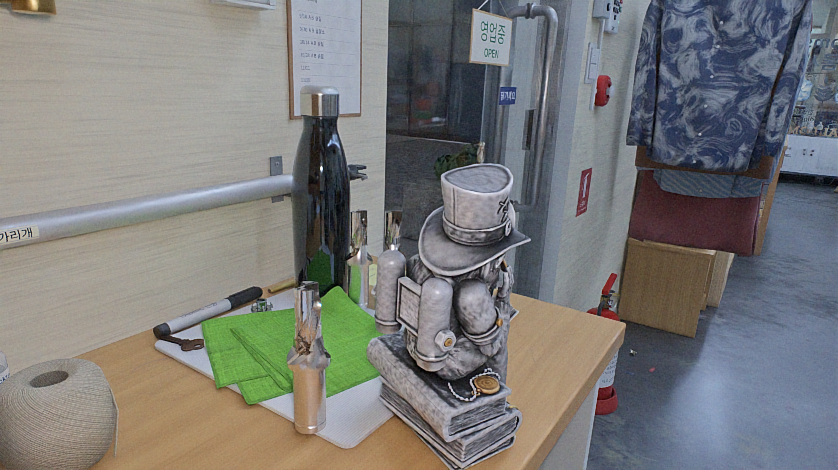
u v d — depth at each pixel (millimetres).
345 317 599
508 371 520
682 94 1824
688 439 1796
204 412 438
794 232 4571
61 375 372
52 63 455
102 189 509
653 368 2238
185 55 552
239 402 454
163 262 577
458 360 368
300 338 397
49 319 492
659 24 1829
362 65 781
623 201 2399
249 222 663
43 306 486
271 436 413
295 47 665
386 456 396
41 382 366
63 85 465
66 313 504
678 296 2530
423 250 355
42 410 335
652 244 2542
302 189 606
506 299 374
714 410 1965
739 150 1757
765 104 1691
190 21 550
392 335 437
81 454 353
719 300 2889
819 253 3989
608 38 1746
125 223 503
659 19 1826
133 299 556
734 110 1743
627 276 2645
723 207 2065
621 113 2071
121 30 496
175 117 556
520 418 402
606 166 2037
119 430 412
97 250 516
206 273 625
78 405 348
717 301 2895
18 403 333
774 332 2632
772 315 2833
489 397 366
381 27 799
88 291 517
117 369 495
